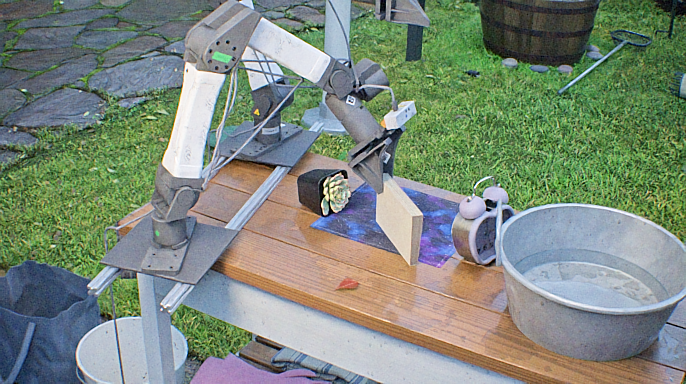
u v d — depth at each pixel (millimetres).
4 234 3132
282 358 2140
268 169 1976
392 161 1733
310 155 2051
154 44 5172
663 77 5090
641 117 4424
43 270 2487
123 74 4700
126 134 3980
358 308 1516
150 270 1525
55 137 3887
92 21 5578
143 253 1587
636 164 3924
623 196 3668
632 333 1362
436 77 4846
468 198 1598
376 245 1704
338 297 1543
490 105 4493
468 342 1441
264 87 1936
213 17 1501
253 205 1783
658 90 4880
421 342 1467
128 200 3444
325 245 1697
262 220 1771
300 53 1572
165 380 1916
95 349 2271
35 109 4230
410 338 1475
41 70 4731
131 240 1625
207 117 1522
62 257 3042
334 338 1597
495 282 1606
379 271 1624
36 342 2300
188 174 1537
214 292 1708
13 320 2284
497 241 1416
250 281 1609
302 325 1624
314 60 1589
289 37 1546
